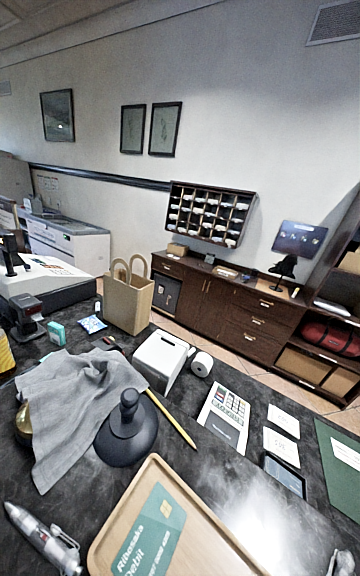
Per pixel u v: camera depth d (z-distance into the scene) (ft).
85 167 9.330
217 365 2.414
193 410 1.817
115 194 8.870
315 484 1.460
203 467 0.932
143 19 5.944
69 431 0.912
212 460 0.965
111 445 0.909
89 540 0.678
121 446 0.911
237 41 5.007
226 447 1.031
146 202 8.107
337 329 5.260
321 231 5.292
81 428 0.983
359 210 4.139
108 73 7.166
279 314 5.327
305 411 2.036
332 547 0.770
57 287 2.733
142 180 7.798
